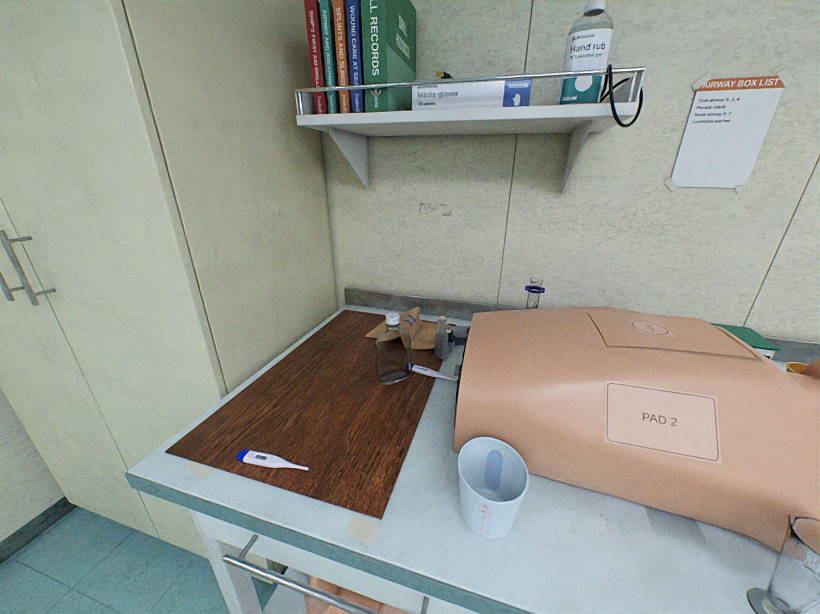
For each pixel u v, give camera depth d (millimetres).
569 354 435
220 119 595
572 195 789
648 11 635
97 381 786
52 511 1163
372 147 882
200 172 569
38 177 581
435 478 465
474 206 863
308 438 529
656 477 367
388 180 903
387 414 584
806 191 667
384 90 625
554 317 536
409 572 356
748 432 350
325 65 676
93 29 443
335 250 1034
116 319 672
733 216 716
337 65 669
